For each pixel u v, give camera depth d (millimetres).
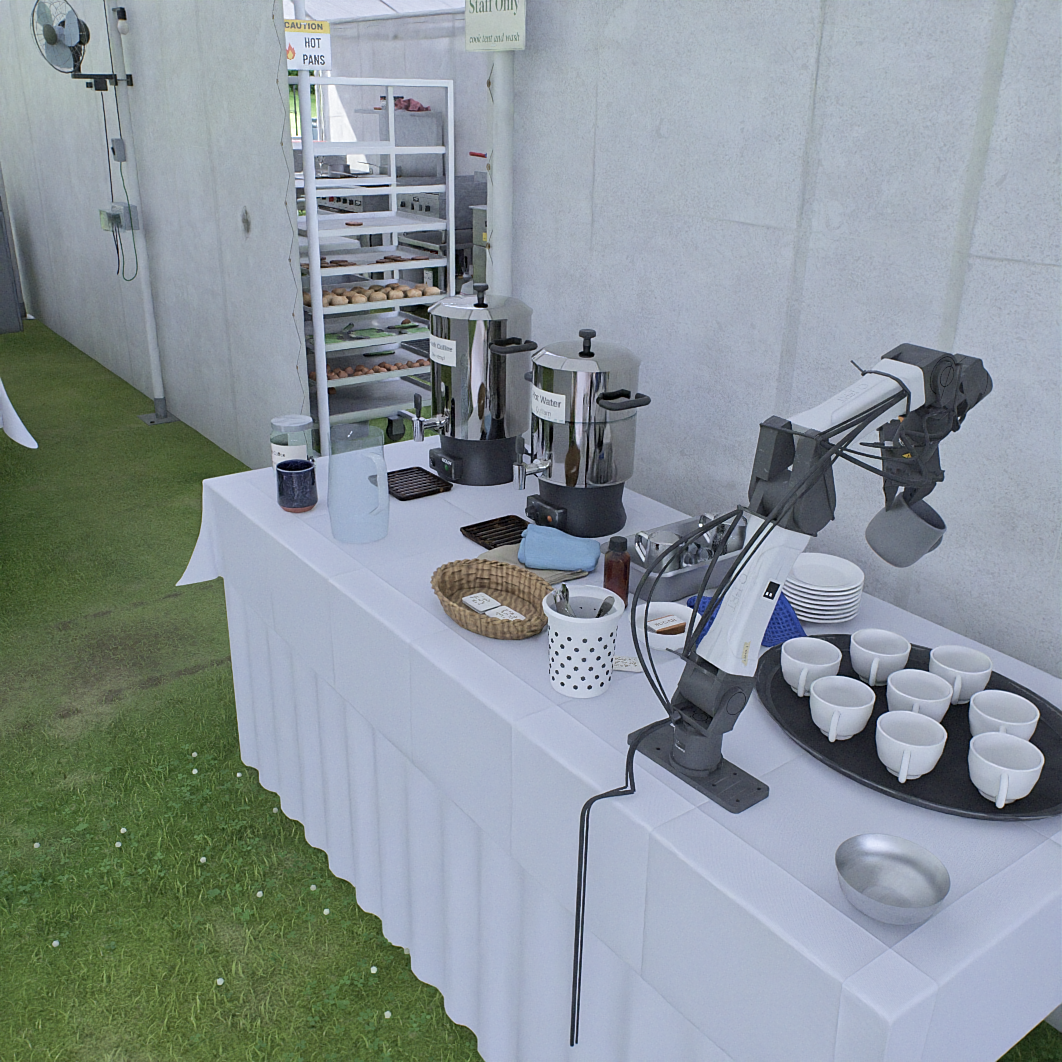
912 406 1325
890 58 1763
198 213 4492
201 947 2065
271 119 3725
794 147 1959
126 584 3605
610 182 2385
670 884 1259
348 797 2139
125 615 3393
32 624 3326
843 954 1090
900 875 1182
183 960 2046
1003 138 1636
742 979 1190
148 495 4391
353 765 2043
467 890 1777
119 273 5611
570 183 2487
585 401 1977
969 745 1438
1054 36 1541
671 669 1625
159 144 4699
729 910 1178
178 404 5287
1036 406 1689
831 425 1260
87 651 3174
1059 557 1711
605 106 2341
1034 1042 1916
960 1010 1118
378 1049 1877
